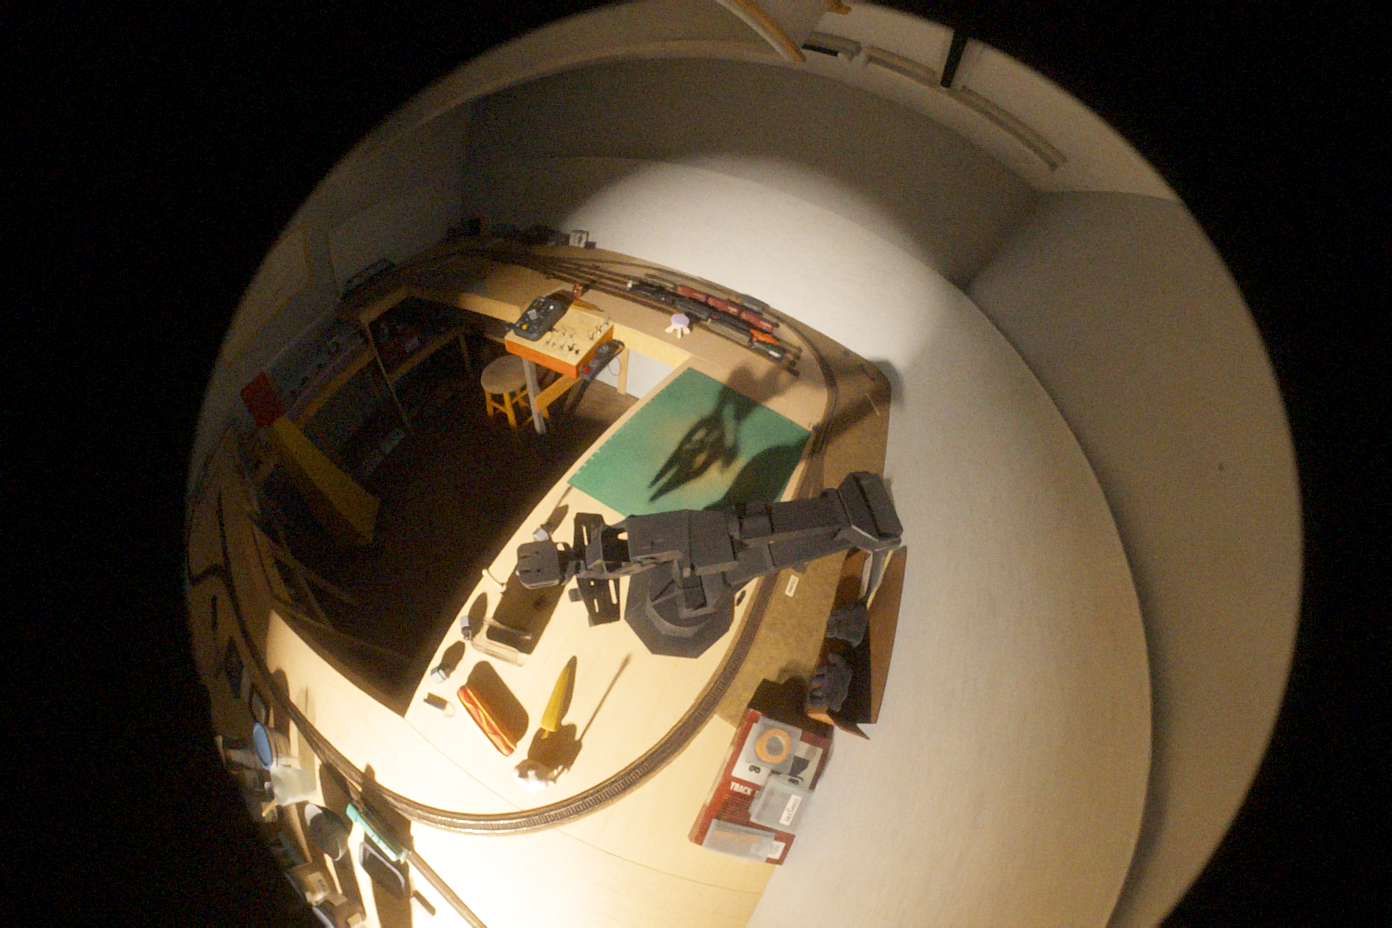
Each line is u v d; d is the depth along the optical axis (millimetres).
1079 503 287
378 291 692
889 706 486
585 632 551
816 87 377
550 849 355
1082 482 288
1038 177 299
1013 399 489
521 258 1055
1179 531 138
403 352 1083
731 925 366
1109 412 263
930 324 1098
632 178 906
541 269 1040
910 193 709
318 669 270
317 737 204
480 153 574
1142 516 195
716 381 960
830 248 1046
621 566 364
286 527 798
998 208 573
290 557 498
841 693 508
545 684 488
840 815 420
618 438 751
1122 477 233
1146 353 175
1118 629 184
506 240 1155
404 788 285
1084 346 317
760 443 893
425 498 1408
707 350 1033
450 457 1563
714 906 383
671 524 337
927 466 756
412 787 295
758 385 1022
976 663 364
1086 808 122
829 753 556
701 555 334
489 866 289
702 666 595
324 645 539
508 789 381
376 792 242
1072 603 256
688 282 1282
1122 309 206
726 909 384
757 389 1010
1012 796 206
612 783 447
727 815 458
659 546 331
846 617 602
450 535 1400
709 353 1027
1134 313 180
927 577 570
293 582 511
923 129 417
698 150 764
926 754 356
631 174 886
